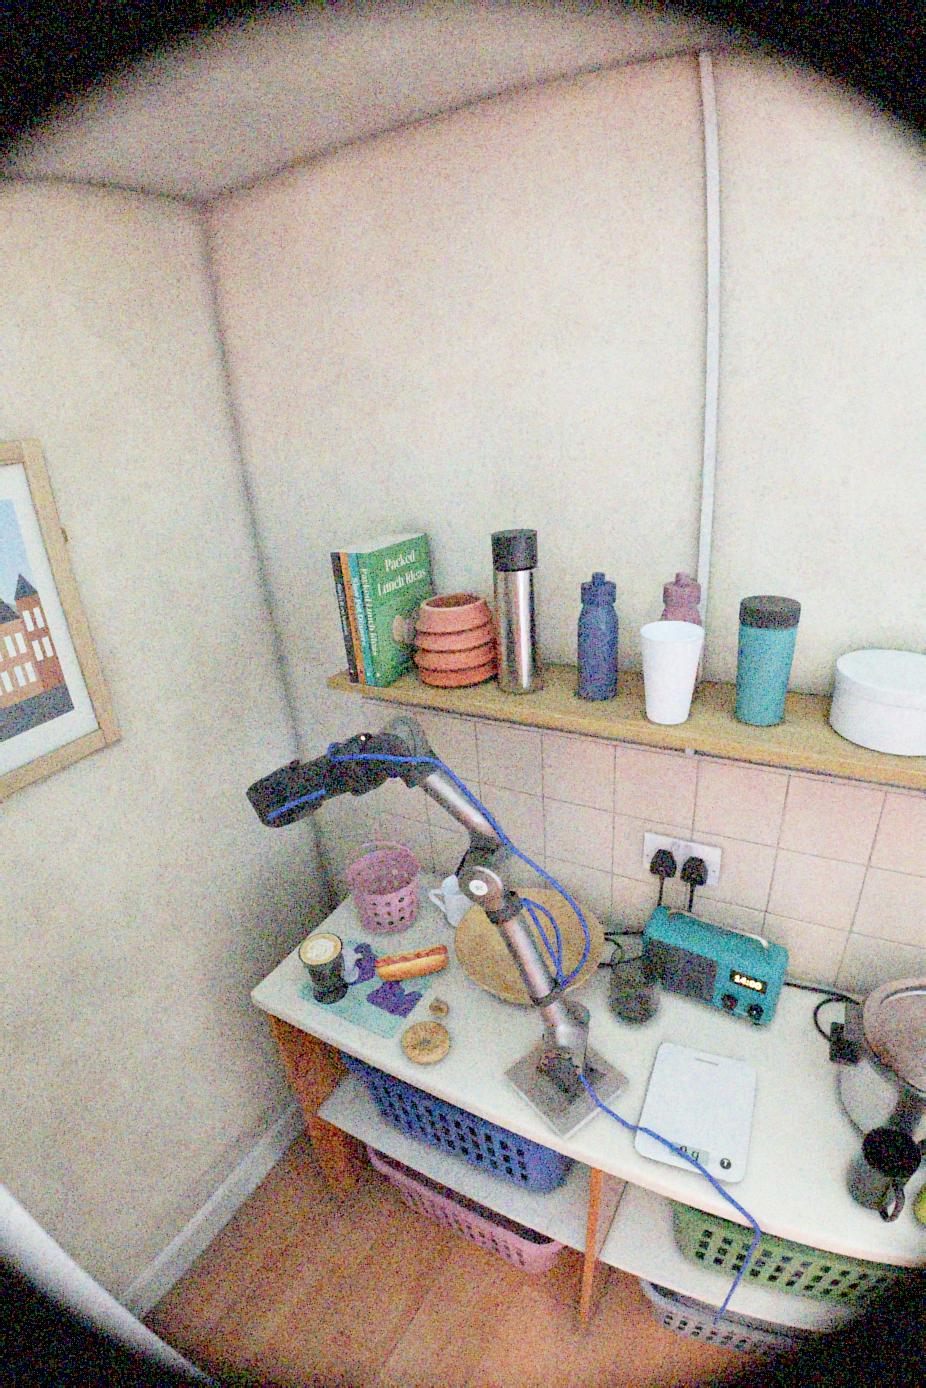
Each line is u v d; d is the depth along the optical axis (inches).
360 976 51.57
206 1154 60.94
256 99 31.03
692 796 45.74
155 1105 54.71
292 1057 55.19
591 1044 44.23
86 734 45.20
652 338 35.70
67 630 42.93
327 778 35.33
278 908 66.78
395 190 39.06
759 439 35.12
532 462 42.25
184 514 50.51
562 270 36.48
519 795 53.66
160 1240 55.96
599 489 40.79
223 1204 62.85
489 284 38.87
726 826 45.33
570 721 38.73
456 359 41.93
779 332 32.43
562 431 40.47
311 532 53.98
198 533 51.98
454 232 38.50
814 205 29.05
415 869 57.84
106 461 43.93
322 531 53.35
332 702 60.95
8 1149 42.00
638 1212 48.37
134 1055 52.29
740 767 43.13
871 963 43.61
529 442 41.81
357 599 43.46
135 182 39.54
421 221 39.16
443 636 43.25
